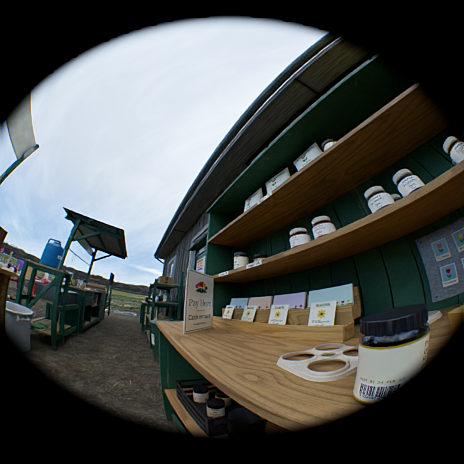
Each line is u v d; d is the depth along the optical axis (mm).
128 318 4020
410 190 211
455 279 148
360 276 425
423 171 277
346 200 552
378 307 327
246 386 113
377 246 405
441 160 208
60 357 563
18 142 449
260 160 740
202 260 1702
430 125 179
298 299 486
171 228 4281
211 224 1119
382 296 332
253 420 158
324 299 404
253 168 792
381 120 247
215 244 1051
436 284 198
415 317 56
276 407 62
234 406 305
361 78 254
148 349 1601
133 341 1833
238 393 98
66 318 1421
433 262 228
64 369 418
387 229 292
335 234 332
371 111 387
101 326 2249
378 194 280
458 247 163
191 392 402
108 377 594
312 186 540
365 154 373
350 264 473
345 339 233
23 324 467
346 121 473
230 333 475
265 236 947
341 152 385
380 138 303
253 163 761
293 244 479
